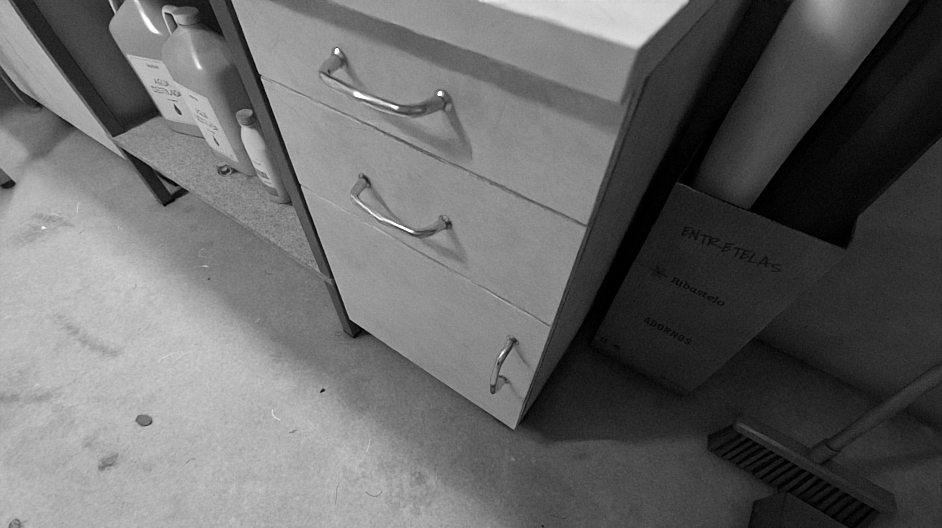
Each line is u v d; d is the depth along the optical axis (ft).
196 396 3.051
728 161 1.937
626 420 3.082
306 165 1.945
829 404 3.226
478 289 1.798
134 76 3.642
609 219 1.521
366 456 2.853
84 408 2.966
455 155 1.335
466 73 1.105
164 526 2.556
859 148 1.622
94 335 3.314
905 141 1.535
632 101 0.912
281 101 1.706
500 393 2.422
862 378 3.248
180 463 2.774
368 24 1.183
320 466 2.801
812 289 2.997
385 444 2.907
